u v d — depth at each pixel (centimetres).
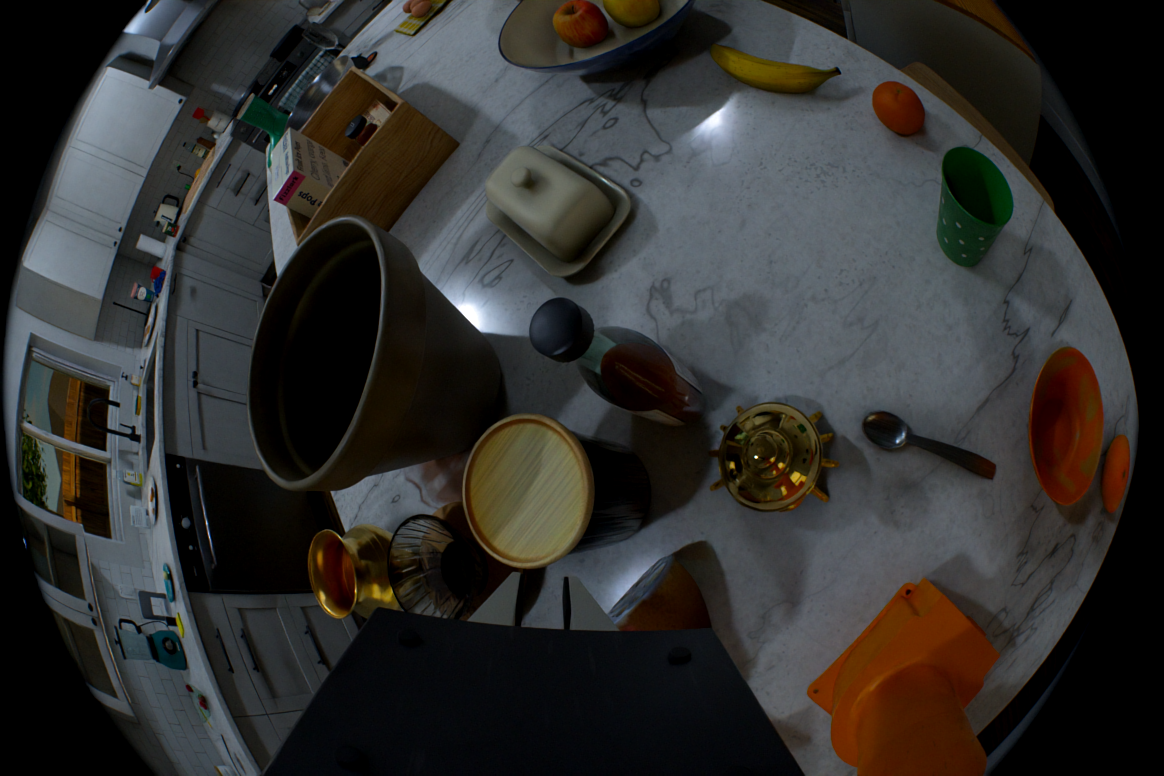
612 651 11.5
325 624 158.5
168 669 109.5
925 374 32.8
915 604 26.6
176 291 197.2
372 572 47.1
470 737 7.5
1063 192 72.1
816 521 35.5
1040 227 26.0
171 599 112.7
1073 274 22.9
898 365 34.3
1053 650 48.8
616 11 50.7
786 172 42.2
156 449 139.3
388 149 60.2
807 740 30.0
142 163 168.9
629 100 53.3
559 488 33.0
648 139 50.8
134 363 198.0
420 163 65.2
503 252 57.3
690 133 48.3
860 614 31.5
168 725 82.5
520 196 49.7
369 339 54.2
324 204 59.8
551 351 26.9
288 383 47.1
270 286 283.9
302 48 176.7
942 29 50.3
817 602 33.7
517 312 54.4
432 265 63.3
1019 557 23.8
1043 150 76.4
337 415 50.6
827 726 29.6
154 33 98.3
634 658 11.2
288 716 110.3
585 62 46.6
